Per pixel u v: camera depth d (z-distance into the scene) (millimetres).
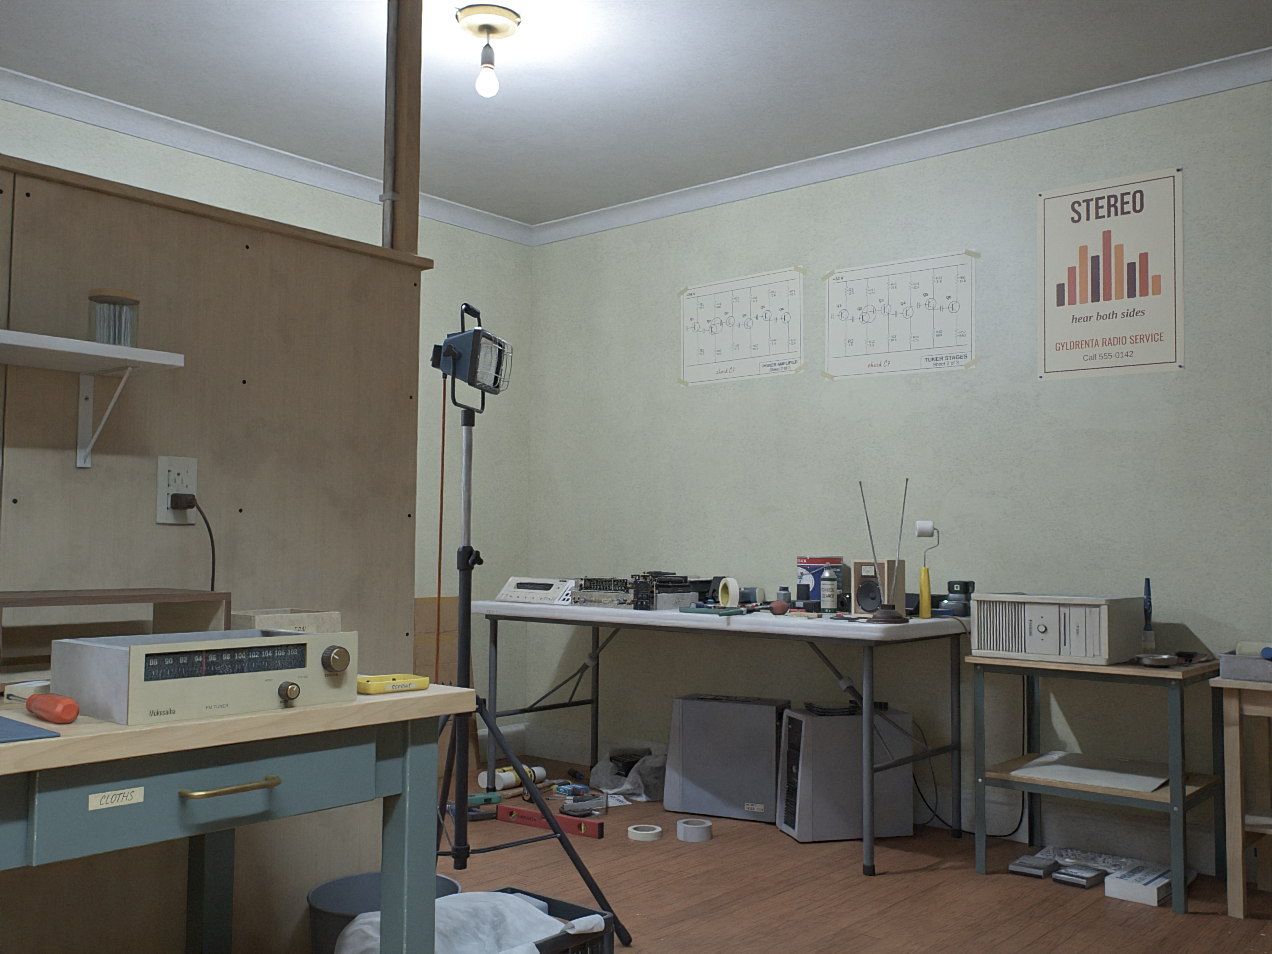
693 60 3564
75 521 1860
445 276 5114
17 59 3602
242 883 2060
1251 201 3509
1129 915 3083
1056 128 3905
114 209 1925
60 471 1845
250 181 4400
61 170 1844
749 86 3762
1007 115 3965
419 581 4949
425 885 1595
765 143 4294
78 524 1863
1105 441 3752
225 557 2056
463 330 2920
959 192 4125
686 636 4809
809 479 4465
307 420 2193
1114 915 3082
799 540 4480
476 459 5216
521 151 4405
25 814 1214
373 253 2300
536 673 5360
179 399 2000
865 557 4291
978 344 4049
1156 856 3572
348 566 2252
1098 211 3803
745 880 3374
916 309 4209
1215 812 3448
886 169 4319
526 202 5062
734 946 2818
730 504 4700
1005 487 3960
